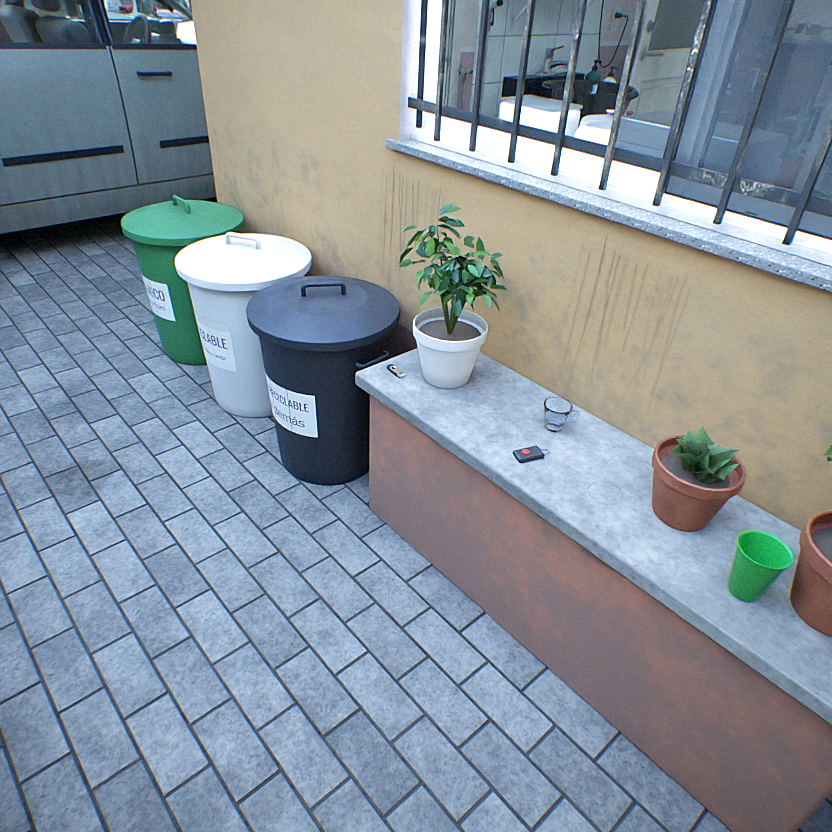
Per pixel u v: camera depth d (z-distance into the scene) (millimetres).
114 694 1369
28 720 1314
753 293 1120
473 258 1613
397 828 1183
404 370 1611
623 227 1265
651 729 1269
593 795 1247
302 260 2015
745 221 1123
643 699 1256
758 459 1223
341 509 1867
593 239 1327
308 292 1756
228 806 1199
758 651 979
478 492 1428
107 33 2935
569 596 1316
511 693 1415
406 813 1204
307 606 1585
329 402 1744
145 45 3036
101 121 3029
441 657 1481
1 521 1764
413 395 1519
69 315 2775
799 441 1151
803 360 1097
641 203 1257
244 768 1256
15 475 1920
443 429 1412
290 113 1995
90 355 2509
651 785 1267
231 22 2065
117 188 3240
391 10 1526
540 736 1339
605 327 1383
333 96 1805
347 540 1768
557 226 1384
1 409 2195
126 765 1252
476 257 1603
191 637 1497
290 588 1623
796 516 1206
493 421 1447
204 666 1433
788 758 1039
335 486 1949
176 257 1999
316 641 1500
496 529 1426
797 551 1157
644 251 1250
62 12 7311
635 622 1196
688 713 1175
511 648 1510
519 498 1278
